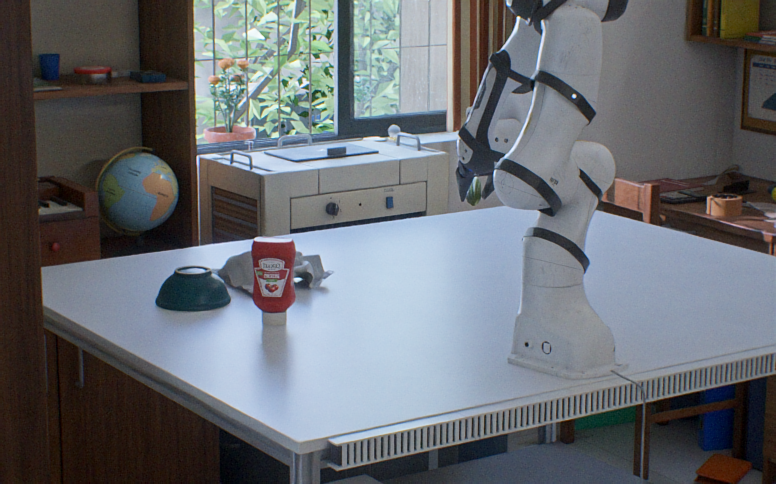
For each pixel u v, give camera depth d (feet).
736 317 11.122
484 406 9.329
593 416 17.897
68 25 14.427
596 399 9.657
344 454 8.763
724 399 17.188
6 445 5.350
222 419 9.496
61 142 14.593
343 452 8.757
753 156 18.507
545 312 9.985
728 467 16.476
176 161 14.441
